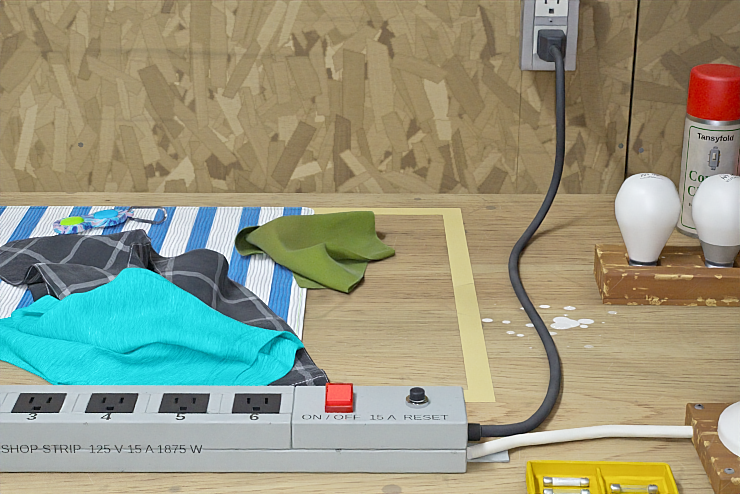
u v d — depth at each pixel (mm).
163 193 1532
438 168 1548
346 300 1264
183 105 1521
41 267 1242
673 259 1280
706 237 1254
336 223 1366
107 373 1113
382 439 971
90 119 1526
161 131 1532
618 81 1512
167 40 1494
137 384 1086
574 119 1528
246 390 1010
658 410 1072
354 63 1504
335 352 1163
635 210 1236
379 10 1482
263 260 1345
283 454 976
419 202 1509
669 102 1521
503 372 1130
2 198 1515
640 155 1543
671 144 1539
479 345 1176
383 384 1110
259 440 971
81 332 1135
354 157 1543
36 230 1417
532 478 948
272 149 1540
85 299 1148
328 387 996
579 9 1483
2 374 1123
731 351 1169
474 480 975
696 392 1100
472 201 1513
